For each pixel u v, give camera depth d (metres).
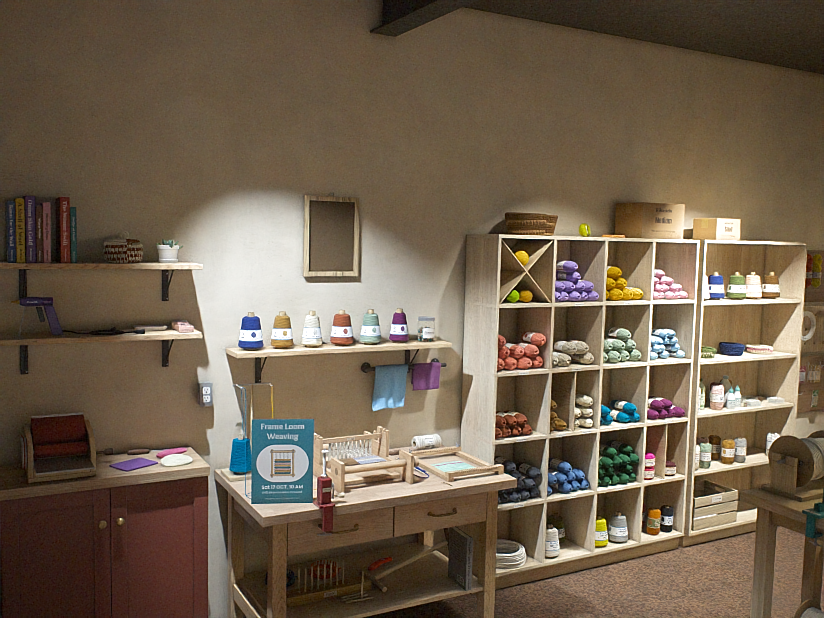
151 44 3.420
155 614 3.315
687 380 4.745
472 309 4.211
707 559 4.692
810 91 5.477
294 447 3.247
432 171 4.125
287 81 3.718
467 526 4.297
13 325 3.260
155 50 3.430
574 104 4.524
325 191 3.855
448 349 4.264
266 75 3.669
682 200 4.990
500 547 4.423
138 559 3.263
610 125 4.662
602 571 4.486
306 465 3.260
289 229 3.785
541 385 4.276
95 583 3.182
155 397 3.555
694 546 4.889
